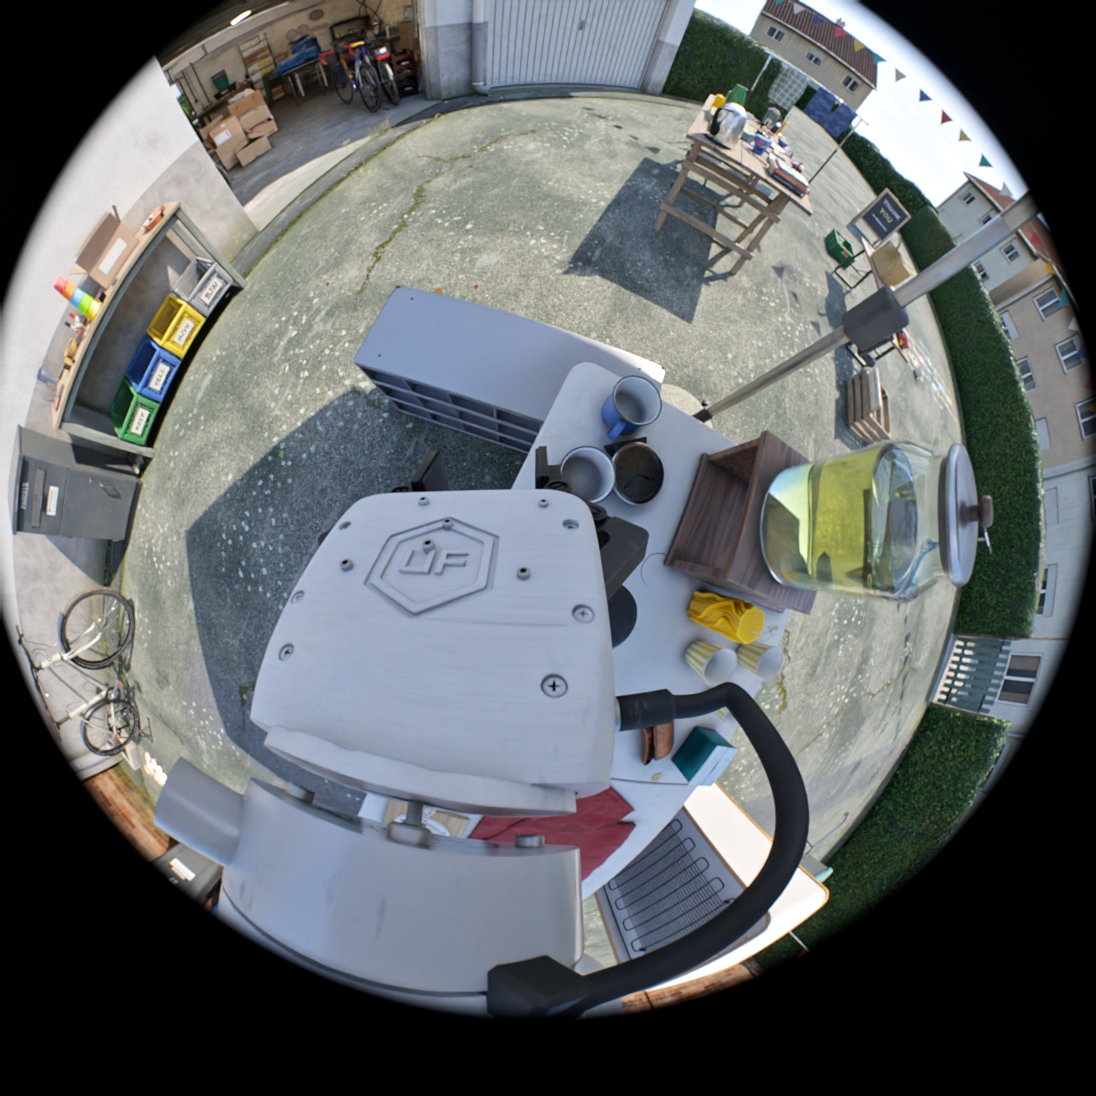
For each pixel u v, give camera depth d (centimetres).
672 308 152.2
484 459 127.3
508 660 5.9
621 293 150.1
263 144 152.0
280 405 121.7
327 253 139.5
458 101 191.2
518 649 6.1
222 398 118.1
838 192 275.9
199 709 80.4
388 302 87.2
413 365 84.1
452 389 83.9
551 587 7.8
